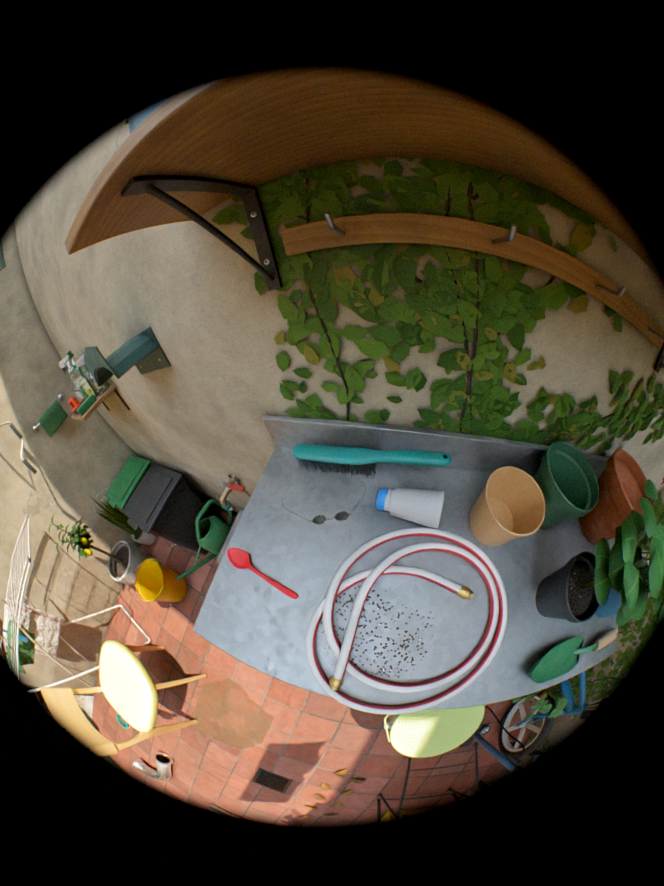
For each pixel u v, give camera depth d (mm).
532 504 229
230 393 428
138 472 1000
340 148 58
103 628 668
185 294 258
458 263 144
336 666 186
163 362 398
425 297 189
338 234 154
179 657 675
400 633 219
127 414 728
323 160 79
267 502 408
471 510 309
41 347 395
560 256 63
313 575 304
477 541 279
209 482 1000
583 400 169
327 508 379
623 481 130
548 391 200
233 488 739
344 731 380
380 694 157
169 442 777
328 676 190
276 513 389
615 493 116
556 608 117
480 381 243
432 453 329
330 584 269
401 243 151
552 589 142
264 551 342
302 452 401
